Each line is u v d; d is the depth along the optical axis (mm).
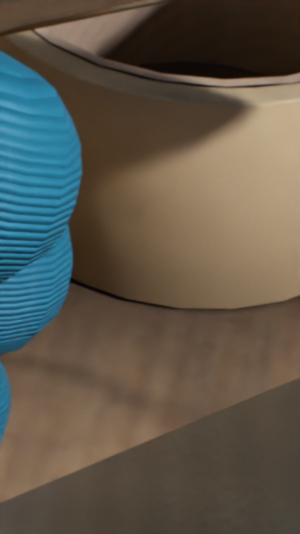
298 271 202
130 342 199
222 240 192
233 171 181
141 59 263
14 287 65
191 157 179
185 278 199
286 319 205
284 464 103
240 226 190
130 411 188
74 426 185
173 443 114
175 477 111
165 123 175
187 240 192
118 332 201
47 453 181
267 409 110
